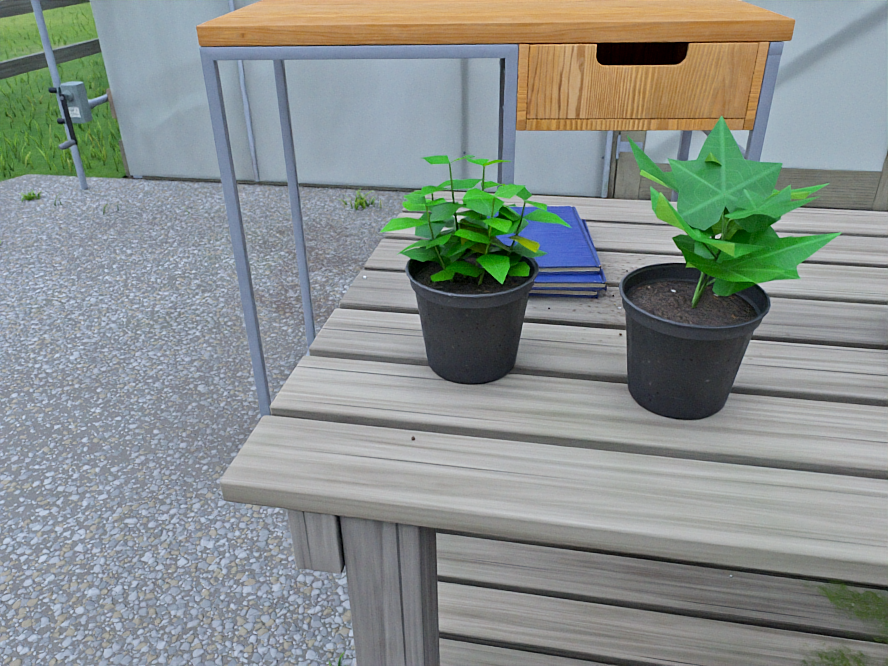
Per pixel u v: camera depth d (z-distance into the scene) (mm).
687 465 567
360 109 3364
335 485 554
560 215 948
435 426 623
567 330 753
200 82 3446
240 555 1528
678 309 605
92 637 1359
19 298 2589
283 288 2621
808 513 520
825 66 2933
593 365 694
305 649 1329
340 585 1455
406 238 984
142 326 2395
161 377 2126
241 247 1517
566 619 1068
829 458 571
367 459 580
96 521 1622
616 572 1142
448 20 1313
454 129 3327
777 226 988
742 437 596
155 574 1488
